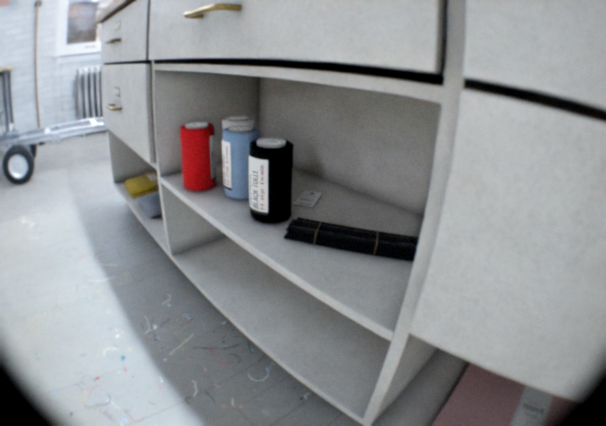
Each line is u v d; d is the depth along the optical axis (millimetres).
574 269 196
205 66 569
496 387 458
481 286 265
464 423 393
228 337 778
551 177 208
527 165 222
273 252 551
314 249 567
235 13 451
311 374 561
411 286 345
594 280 181
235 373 661
